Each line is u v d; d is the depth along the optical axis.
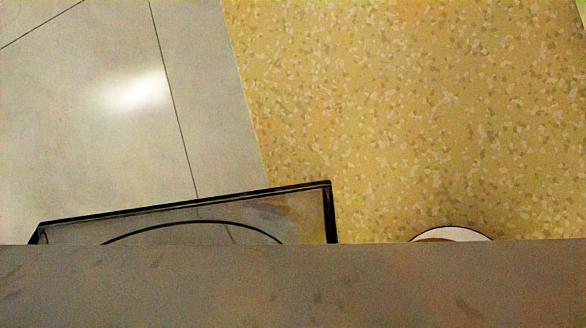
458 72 0.326
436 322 0.051
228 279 0.063
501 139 0.318
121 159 1.394
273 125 0.375
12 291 0.059
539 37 0.306
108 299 0.057
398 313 0.053
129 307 0.055
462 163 0.328
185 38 1.299
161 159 1.346
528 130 0.312
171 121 1.328
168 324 0.051
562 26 0.301
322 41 0.358
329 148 0.360
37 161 1.513
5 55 1.543
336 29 0.353
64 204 1.481
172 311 0.054
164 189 1.347
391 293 0.059
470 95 0.324
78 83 1.437
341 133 0.356
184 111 1.312
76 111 1.445
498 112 0.318
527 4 0.308
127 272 0.066
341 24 0.352
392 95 0.342
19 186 1.548
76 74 1.438
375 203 0.350
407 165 0.341
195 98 1.298
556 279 0.062
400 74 0.339
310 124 0.364
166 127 1.334
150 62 1.342
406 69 0.338
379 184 0.349
